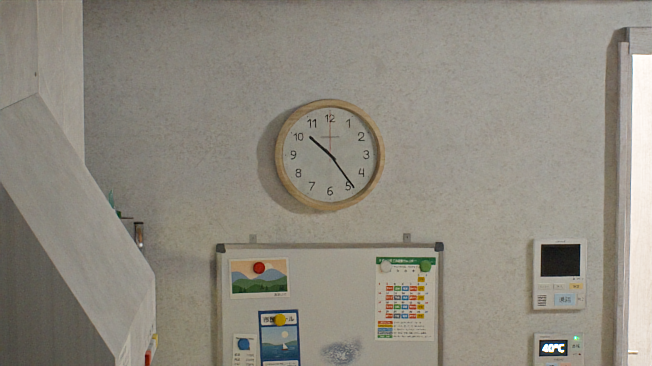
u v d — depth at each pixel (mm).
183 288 4287
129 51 4230
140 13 4223
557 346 4322
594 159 4305
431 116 4277
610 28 4278
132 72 4235
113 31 4224
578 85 4287
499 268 4319
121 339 2218
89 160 4249
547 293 4305
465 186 4297
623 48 4238
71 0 3092
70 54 3078
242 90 4251
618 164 4274
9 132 2312
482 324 4329
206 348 4303
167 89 4242
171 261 4280
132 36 4227
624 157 4262
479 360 4337
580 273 4305
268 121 4260
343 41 4251
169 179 4262
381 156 4239
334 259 4287
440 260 4295
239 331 4292
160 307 4289
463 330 4328
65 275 2134
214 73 4244
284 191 4277
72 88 3105
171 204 4268
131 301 2421
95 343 2124
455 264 4313
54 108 2875
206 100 4249
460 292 4320
